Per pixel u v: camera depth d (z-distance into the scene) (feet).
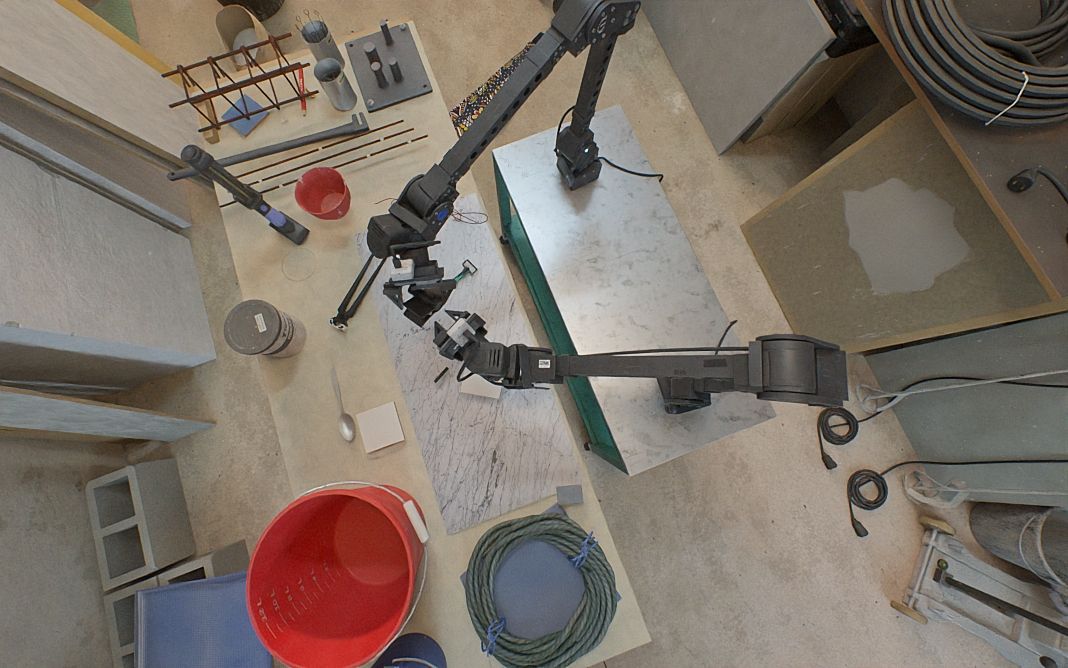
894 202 4.132
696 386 2.832
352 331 3.558
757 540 5.288
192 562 4.810
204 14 6.986
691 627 5.123
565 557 3.188
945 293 3.976
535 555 3.195
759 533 5.303
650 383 3.542
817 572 5.205
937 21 3.020
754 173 6.224
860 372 5.648
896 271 4.306
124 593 4.765
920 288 4.154
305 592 2.777
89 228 4.616
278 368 3.513
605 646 3.072
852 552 5.238
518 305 3.568
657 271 3.724
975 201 3.574
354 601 2.950
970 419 4.849
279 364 3.520
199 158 2.632
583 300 3.690
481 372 2.367
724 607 5.156
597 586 3.048
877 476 5.375
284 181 3.836
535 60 2.181
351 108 3.954
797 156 6.260
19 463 4.504
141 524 4.900
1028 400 4.390
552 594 3.142
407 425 3.401
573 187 3.830
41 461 4.708
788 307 5.682
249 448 5.645
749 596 5.172
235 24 6.419
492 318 3.545
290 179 3.839
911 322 4.327
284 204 3.793
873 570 5.194
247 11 6.188
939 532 5.258
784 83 5.008
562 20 2.103
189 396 5.795
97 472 5.251
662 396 3.516
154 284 5.248
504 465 3.320
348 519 3.265
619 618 3.104
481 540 3.155
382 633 2.468
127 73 4.863
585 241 3.792
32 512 4.461
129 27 6.880
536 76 2.216
